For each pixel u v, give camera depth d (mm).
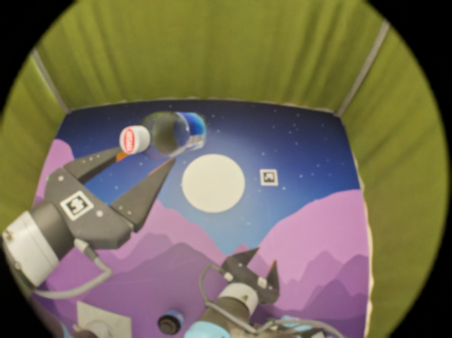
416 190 384
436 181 297
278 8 446
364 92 631
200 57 644
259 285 357
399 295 358
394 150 496
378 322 409
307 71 672
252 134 766
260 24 510
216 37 576
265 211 646
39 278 111
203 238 607
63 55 531
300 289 543
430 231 305
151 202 222
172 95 831
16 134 480
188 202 651
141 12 456
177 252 586
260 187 679
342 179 702
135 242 591
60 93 714
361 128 676
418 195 374
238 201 658
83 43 511
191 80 761
